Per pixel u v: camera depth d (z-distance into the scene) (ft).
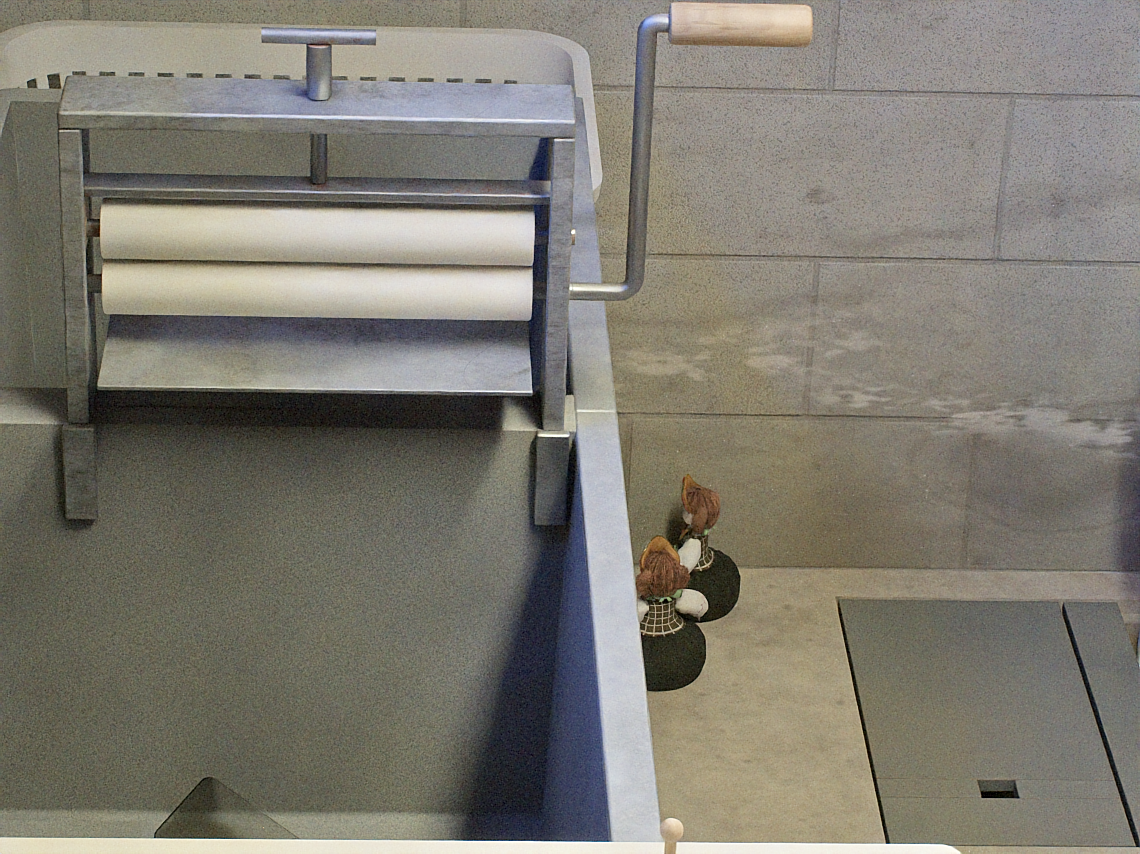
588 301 8.812
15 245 9.868
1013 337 12.765
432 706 8.510
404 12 12.056
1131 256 12.625
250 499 8.242
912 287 12.650
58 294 10.118
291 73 11.711
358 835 8.570
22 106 9.862
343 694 8.485
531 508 8.284
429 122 7.784
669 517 13.073
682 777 11.910
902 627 12.859
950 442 12.967
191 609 8.364
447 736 8.549
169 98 7.824
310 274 8.026
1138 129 12.384
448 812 8.643
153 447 8.171
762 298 12.646
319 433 8.174
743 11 7.779
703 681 12.467
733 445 12.936
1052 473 13.049
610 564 7.633
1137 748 12.185
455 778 8.603
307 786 8.595
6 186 9.711
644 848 6.369
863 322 12.710
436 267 8.056
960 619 12.926
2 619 8.354
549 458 8.188
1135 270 12.653
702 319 12.677
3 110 9.781
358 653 8.437
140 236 7.934
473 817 8.643
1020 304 12.701
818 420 12.899
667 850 5.834
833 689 12.452
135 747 8.525
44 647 8.392
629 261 8.076
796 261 12.580
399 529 8.294
